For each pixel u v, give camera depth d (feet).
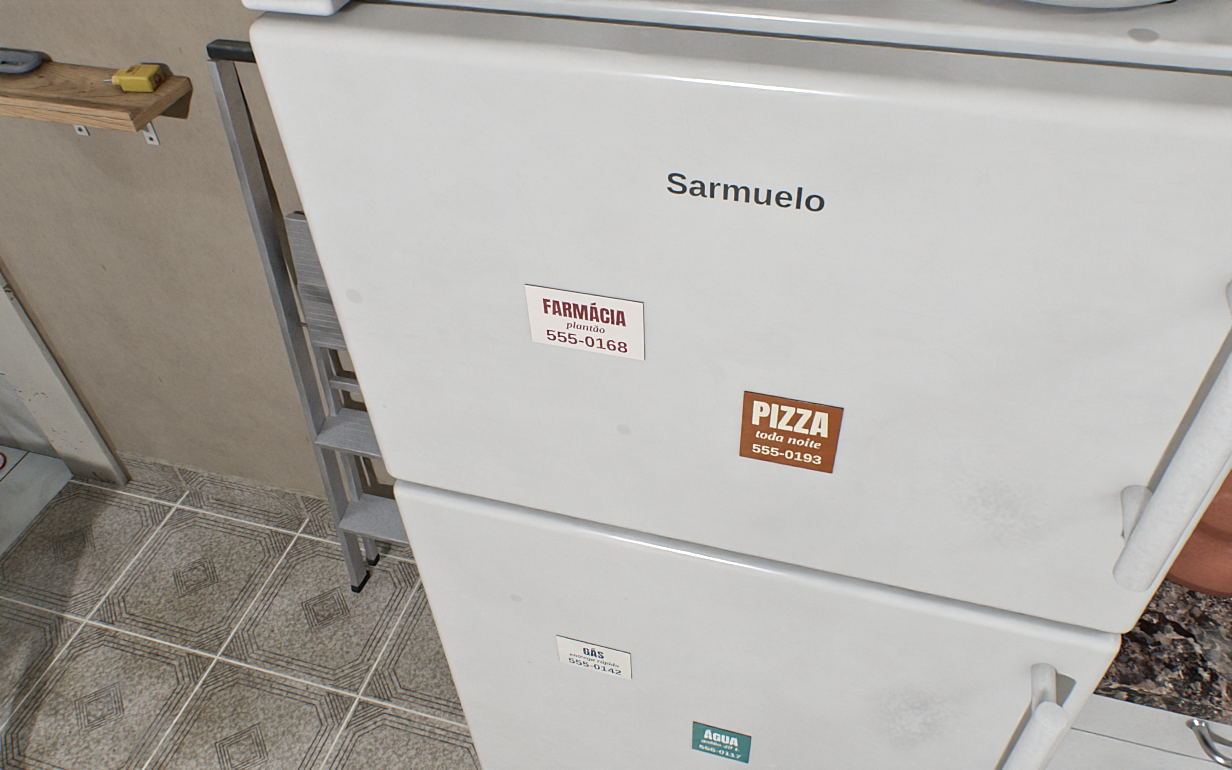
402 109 1.845
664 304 1.989
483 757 3.976
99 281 6.192
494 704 3.587
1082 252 1.634
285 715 6.291
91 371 6.963
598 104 1.712
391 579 7.023
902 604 2.454
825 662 2.735
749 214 1.778
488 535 2.796
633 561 2.669
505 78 1.731
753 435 2.173
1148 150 1.485
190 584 7.071
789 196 1.725
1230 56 1.554
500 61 1.715
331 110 1.897
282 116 1.944
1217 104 1.448
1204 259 1.579
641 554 2.634
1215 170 1.476
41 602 7.015
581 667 3.185
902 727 2.853
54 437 7.552
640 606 2.819
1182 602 3.341
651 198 1.817
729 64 1.619
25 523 7.559
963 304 1.776
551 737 3.640
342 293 2.259
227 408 6.773
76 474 7.877
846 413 2.050
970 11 1.689
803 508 2.303
